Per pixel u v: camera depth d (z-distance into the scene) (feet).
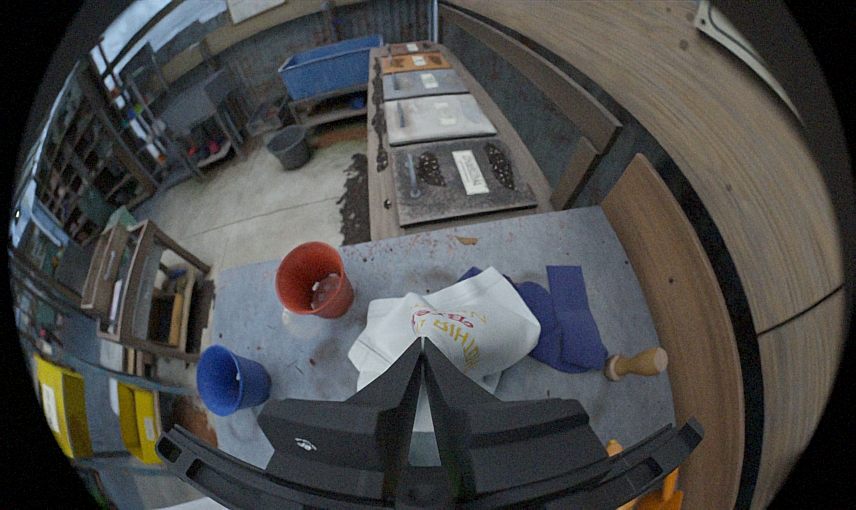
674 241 0.783
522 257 1.149
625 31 0.704
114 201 4.523
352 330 0.981
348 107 6.039
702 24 0.254
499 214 1.763
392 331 0.895
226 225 4.743
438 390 0.235
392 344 0.878
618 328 0.944
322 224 4.660
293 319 0.994
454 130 2.182
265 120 5.237
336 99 6.189
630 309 0.986
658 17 0.462
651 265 0.949
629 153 1.322
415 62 3.191
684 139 0.657
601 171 1.718
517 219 1.260
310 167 5.538
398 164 1.944
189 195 5.402
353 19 4.861
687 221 0.712
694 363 0.612
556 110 2.047
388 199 1.834
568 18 1.047
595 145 1.192
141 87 2.880
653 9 0.456
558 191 1.671
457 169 1.908
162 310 3.079
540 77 1.502
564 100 1.339
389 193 1.864
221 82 4.241
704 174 0.597
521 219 1.260
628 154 1.334
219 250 4.367
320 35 5.002
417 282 1.093
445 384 0.235
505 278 1.041
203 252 4.338
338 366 0.900
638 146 1.226
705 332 0.580
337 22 4.636
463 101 2.485
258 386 0.722
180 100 4.015
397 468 0.177
